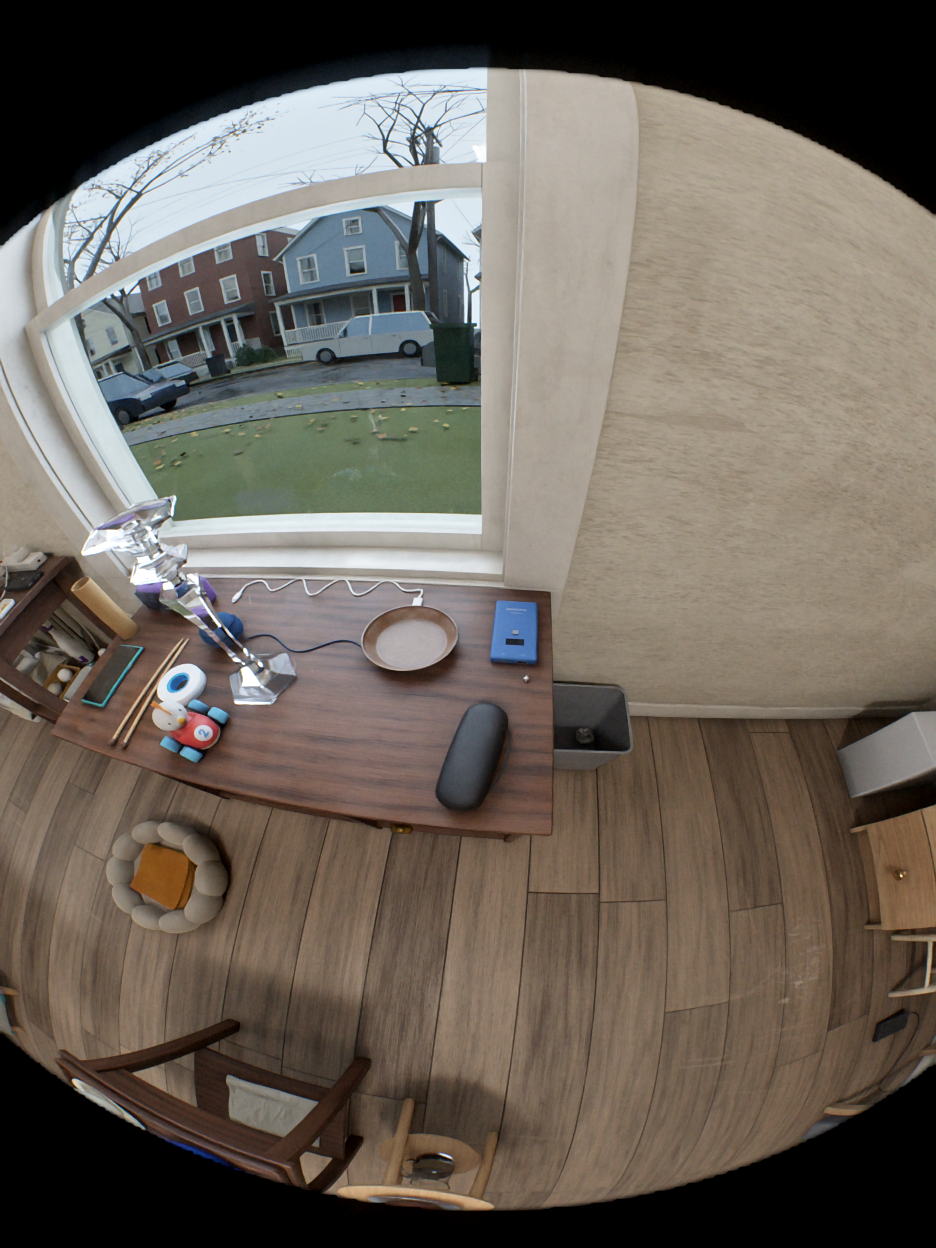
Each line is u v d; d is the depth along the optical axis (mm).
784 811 883
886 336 214
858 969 492
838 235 123
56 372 339
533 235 219
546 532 560
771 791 931
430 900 768
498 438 517
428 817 400
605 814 920
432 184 198
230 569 705
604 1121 304
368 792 419
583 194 169
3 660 505
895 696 949
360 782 427
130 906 587
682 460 444
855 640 722
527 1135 285
